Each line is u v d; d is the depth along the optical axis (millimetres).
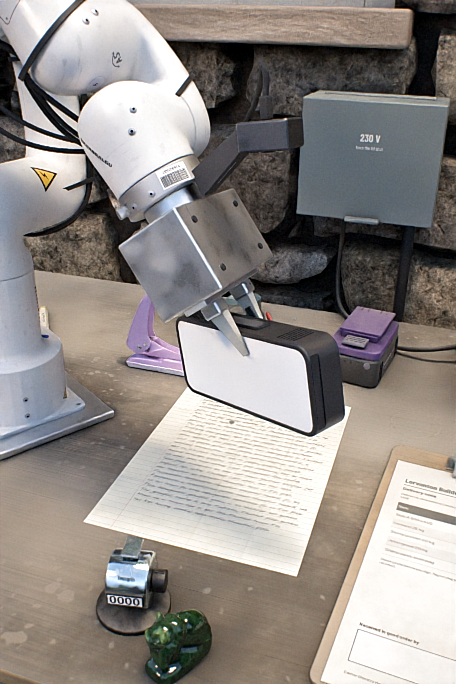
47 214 730
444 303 1124
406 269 1090
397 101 919
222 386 621
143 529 632
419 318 1151
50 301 1121
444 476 704
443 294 1120
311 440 769
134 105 536
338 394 539
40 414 765
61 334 1009
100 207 1309
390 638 518
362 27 954
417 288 1130
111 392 859
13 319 725
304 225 1199
